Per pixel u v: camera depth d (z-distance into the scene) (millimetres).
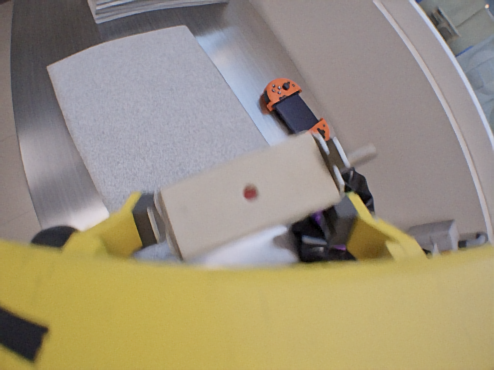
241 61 465
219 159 379
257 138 420
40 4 313
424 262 53
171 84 378
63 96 300
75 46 333
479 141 299
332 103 506
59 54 318
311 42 473
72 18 339
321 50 463
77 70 317
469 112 297
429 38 301
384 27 329
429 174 375
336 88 479
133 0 355
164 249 314
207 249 79
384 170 461
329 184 84
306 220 421
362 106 445
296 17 469
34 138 278
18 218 844
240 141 402
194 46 420
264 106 456
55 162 287
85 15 352
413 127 370
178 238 80
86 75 322
